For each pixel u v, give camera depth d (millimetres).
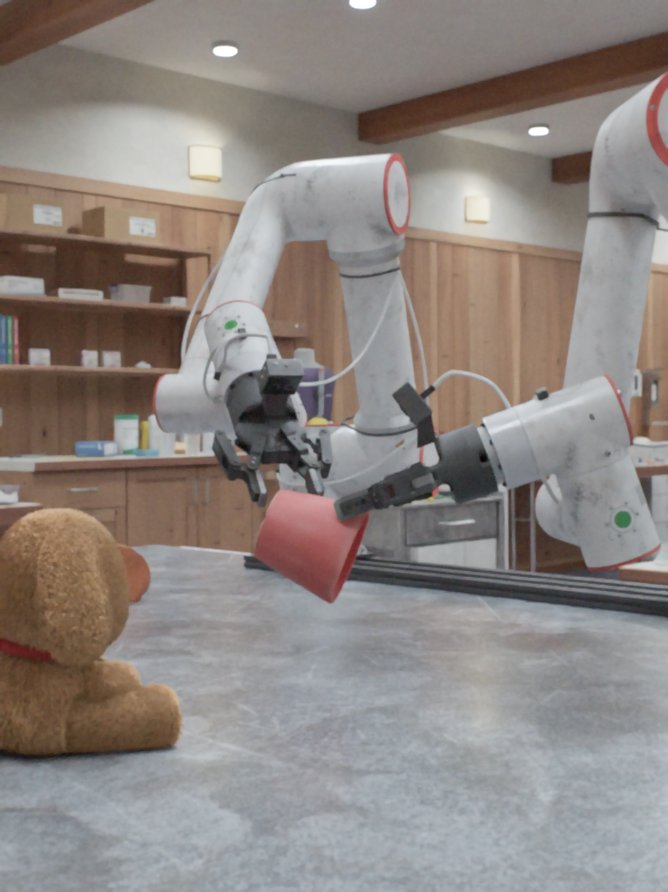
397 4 5170
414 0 5123
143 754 909
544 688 1115
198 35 5559
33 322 5576
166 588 1804
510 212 7985
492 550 7239
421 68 6122
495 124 7311
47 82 5618
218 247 6314
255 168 6482
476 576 1771
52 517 928
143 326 5994
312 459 1370
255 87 6440
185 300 5953
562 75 5982
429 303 7447
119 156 5891
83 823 754
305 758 893
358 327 1845
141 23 5382
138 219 5676
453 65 6075
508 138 7682
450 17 5346
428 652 1292
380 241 1778
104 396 5842
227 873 669
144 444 5822
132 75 5940
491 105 6301
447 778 840
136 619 1526
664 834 723
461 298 7650
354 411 7005
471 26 5472
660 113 1179
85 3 4661
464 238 7654
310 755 901
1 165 5453
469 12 5282
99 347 5820
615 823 744
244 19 5343
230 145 6364
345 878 660
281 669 1212
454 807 778
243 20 5356
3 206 5218
